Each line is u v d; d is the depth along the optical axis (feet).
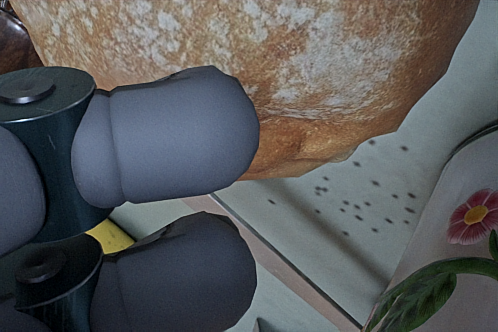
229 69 0.484
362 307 1.027
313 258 0.994
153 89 0.302
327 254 0.973
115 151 0.297
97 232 1.106
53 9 0.515
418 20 0.491
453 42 0.539
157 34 0.479
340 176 0.851
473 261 0.579
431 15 0.498
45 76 0.316
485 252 0.583
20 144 0.286
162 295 0.310
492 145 0.667
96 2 0.489
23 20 0.552
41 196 0.290
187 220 0.331
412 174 0.797
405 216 0.851
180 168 0.300
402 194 0.826
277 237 0.996
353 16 0.468
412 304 0.591
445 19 0.510
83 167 0.296
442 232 0.635
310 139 0.579
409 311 0.588
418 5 0.486
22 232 0.290
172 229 0.328
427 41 0.507
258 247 0.870
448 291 0.575
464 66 0.669
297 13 0.463
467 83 0.681
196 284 0.311
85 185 0.300
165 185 0.304
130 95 0.300
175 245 0.316
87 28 0.502
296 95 0.499
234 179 0.314
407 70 0.514
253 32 0.468
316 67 0.482
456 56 0.665
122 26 0.487
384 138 0.777
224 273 0.314
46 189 0.297
